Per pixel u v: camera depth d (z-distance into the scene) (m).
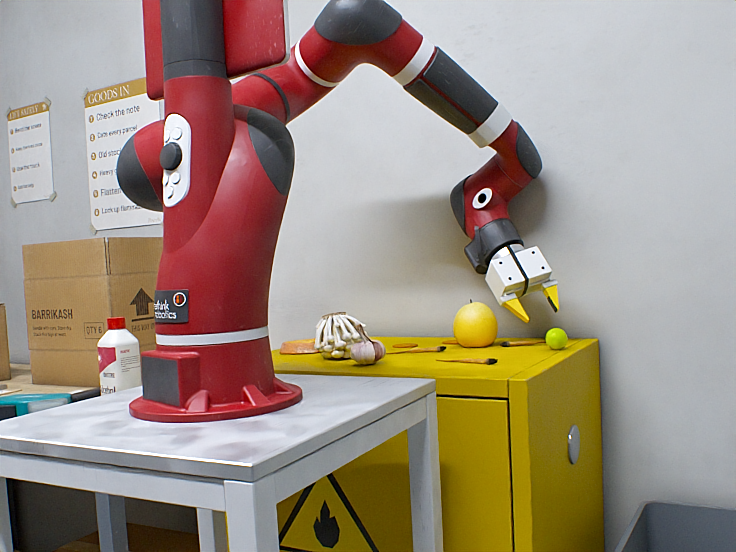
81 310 1.734
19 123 2.211
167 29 0.835
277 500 0.645
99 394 1.459
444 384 1.047
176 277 0.823
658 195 1.307
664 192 1.302
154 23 0.931
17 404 1.343
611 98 1.335
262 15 0.817
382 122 1.579
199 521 1.151
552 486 1.084
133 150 0.977
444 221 1.524
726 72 1.234
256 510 0.614
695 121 1.266
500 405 1.006
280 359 1.322
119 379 1.339
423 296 1.561
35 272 1.797
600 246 1.367
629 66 1.314
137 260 1.772
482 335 1.320
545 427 1.056
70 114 2.089
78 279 1.732
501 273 1.294
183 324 0.819
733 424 1.271
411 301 1.577
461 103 1.243
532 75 1.406
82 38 2.042
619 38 1.319
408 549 1.097
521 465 0.997
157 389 0.841
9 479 2.325
